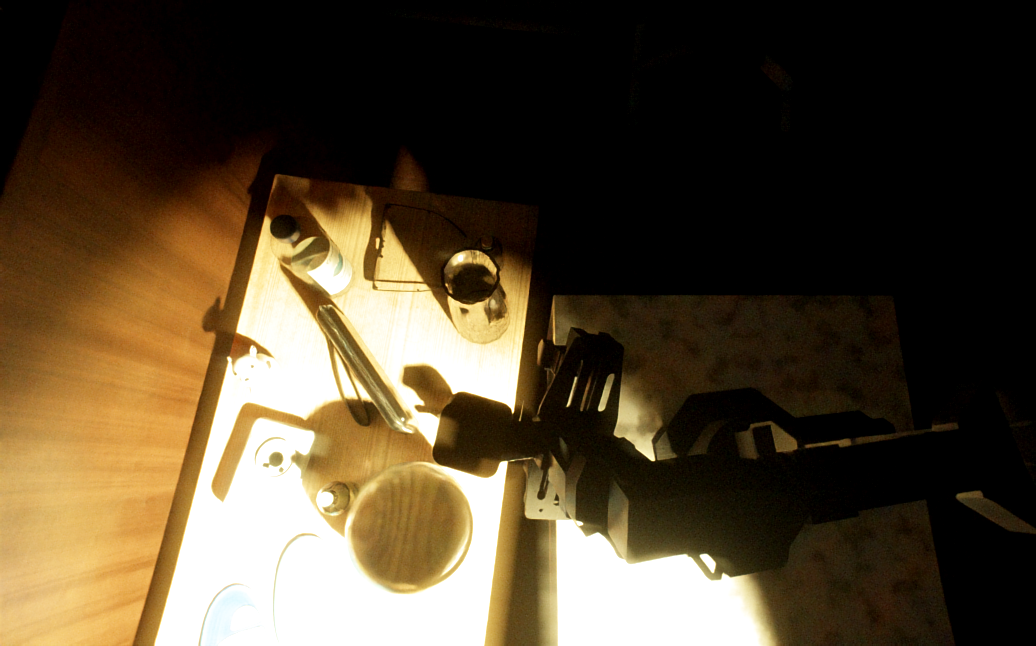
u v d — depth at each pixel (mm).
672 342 931
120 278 741
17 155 574
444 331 924
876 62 1668
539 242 1551
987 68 1659
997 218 1554
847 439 661
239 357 833
